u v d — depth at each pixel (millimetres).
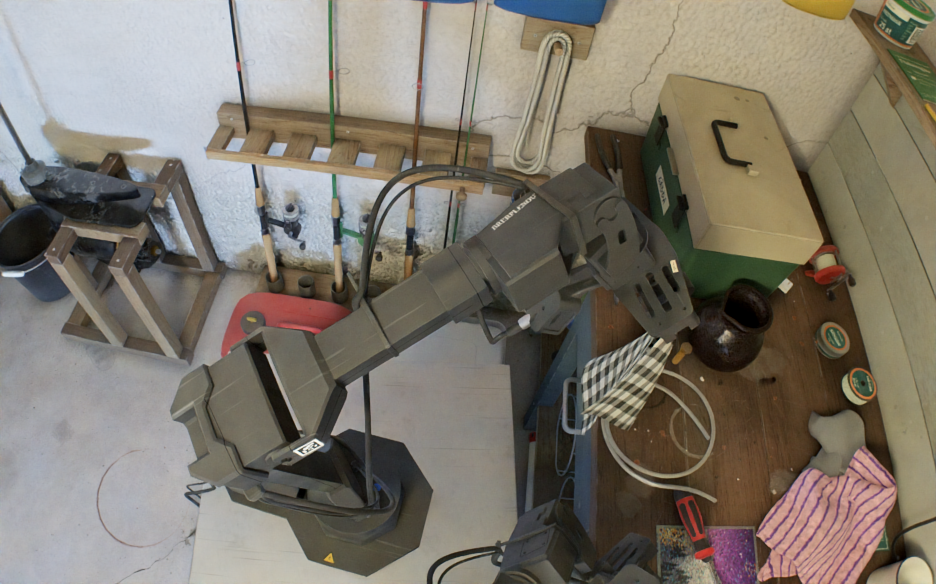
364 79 1271
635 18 1063
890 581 663
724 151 930
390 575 733
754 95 1072
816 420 868
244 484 403
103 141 1508
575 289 502
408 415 875
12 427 1534
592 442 868
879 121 1000
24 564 1302
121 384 1676
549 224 408
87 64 1279
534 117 1305
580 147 1359
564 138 1343
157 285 1903
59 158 1590
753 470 830
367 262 437
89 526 1407
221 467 387
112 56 1257
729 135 979
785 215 872
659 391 902
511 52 1169
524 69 1202
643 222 522
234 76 1294
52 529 1380
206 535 734
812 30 1003
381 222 452
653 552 601
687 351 889
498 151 1405
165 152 1529
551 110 1236
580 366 1078
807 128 1203
